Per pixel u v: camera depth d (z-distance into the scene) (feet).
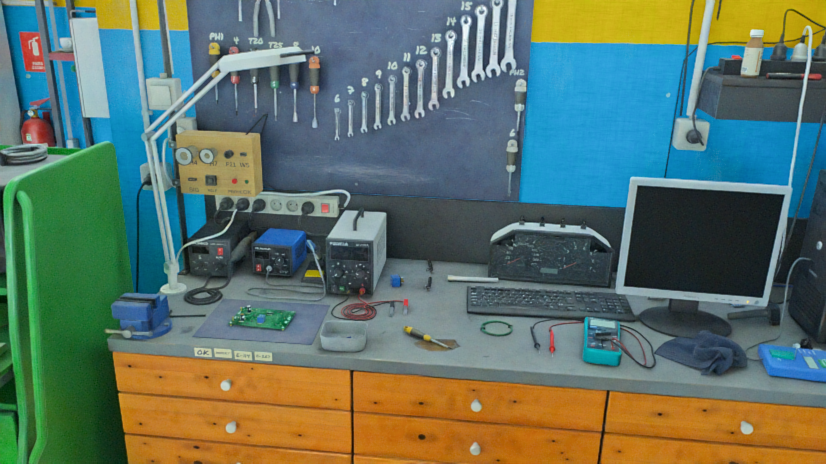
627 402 5.197
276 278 6.708
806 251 5.878
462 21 6.307
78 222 5.614
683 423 5.203
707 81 6.153
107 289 6.115
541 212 6.894
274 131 6.941
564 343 5.601
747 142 6.507
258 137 6.430
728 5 6.128
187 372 5.563
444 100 6.641
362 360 5.319
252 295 6.336
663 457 5.323
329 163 6.989
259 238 6.807
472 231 7.046
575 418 5.295
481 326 5.815
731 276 5.710
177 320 5.843
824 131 6.395
